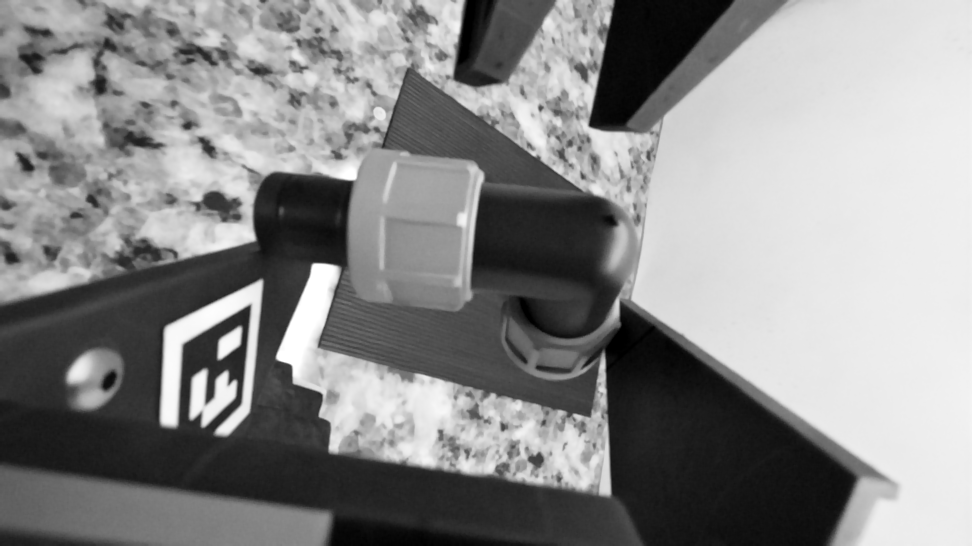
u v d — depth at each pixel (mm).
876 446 424
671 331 87
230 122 366
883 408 432
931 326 424
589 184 646
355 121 432
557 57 616
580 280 73
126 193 323
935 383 411
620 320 106
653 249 703
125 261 321
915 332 431
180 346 58
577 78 640
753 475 55
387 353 438
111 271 316
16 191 289
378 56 450
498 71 67
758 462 55
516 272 73
